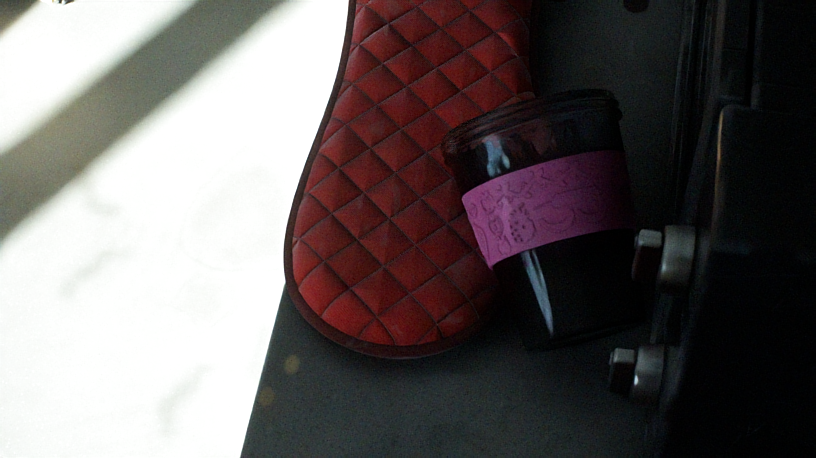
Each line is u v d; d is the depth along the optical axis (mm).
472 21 1033
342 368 918
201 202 2102
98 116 2182
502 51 1019
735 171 673
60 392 1939
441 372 917
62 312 2004
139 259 2050
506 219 874
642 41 1062
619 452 890
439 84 1003
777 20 721
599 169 872
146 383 1947
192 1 2304
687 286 716
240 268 2043
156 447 1898
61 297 2016
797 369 712
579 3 1081
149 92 2207
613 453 889
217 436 1907
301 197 965
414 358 923
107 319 1998
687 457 790
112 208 2095
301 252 934
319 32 2272
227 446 1900
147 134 2165
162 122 2177
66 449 1896
